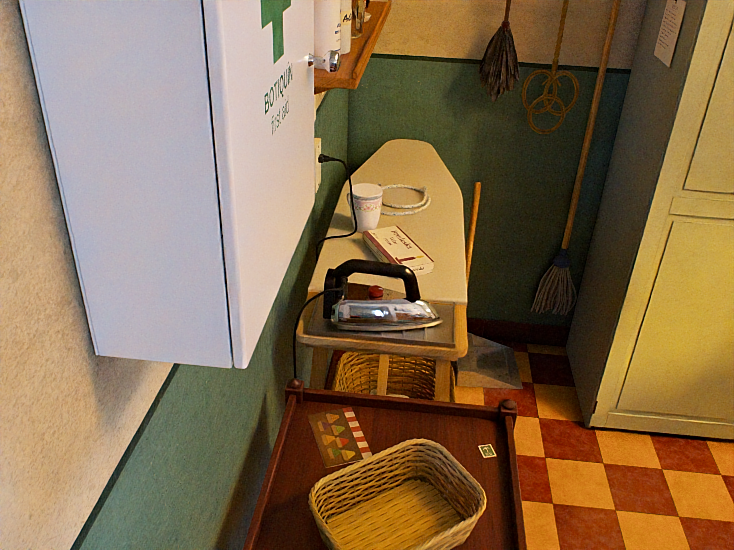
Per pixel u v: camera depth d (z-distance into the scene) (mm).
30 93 477
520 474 2198
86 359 596
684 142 1814
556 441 2333
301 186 794
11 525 499
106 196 523
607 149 2365
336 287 1376
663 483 2184
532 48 2217
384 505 1123
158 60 462
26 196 484
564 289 2576
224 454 1098
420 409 1322
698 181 1869
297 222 788
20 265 484
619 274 2152
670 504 2110
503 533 1086
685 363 2188
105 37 458
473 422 1306
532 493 2131
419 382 2418
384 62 2293
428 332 1390
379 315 1371
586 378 2439
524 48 2220
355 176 2062
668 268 2017
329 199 2105
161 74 467
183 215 524
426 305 1390
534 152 2399
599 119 2313
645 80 2050
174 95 474
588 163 2398
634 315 2111
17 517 506
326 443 1244
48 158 508
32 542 530
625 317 2119
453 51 2250
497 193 2496
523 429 2379
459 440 1263
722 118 1773
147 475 766
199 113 479
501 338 2822
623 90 2254
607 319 2241
